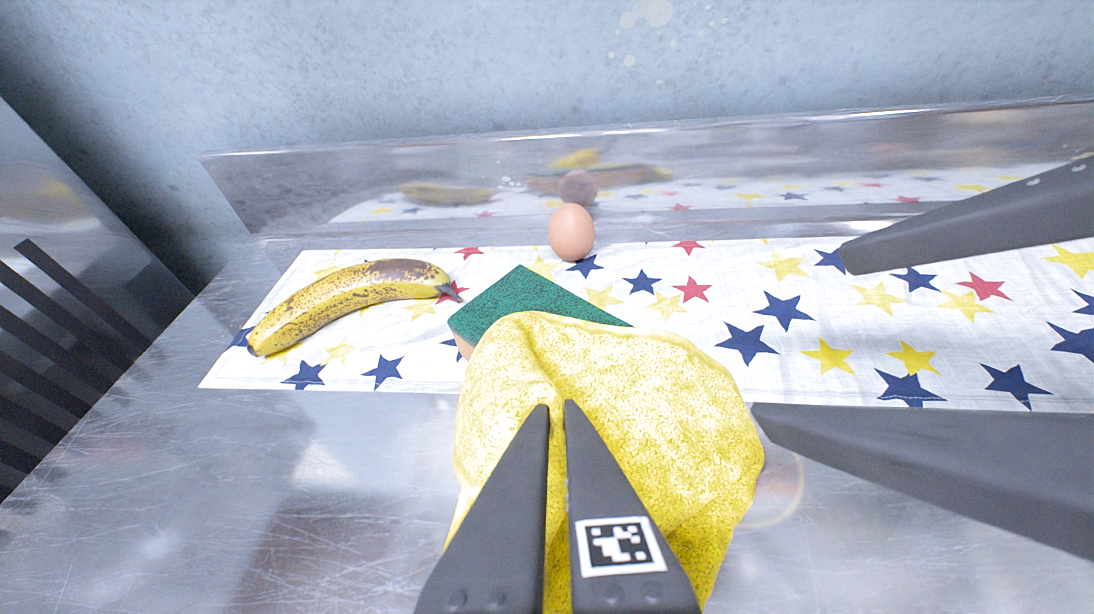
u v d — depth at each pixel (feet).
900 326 1.070
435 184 1.451
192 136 1.575
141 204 1.832
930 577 0.718
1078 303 1.060
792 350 1.054
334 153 1.408
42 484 1.024
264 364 1.210
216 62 1.377
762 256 1.300
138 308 1.576
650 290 1.251
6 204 1.234
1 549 0.923
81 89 1.487
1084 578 0.695
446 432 1.004
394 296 1.300
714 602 0.726
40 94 1.516
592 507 0.411
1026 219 0.435
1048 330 1.017
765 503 0.824
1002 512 0.271
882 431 0.331
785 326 1.107
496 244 1.492
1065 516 0.239
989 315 1.064
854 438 0.342
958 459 0.282
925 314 1.087
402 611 0.765
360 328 1.271
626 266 1.335
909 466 0.307
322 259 1.536
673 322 1.158
